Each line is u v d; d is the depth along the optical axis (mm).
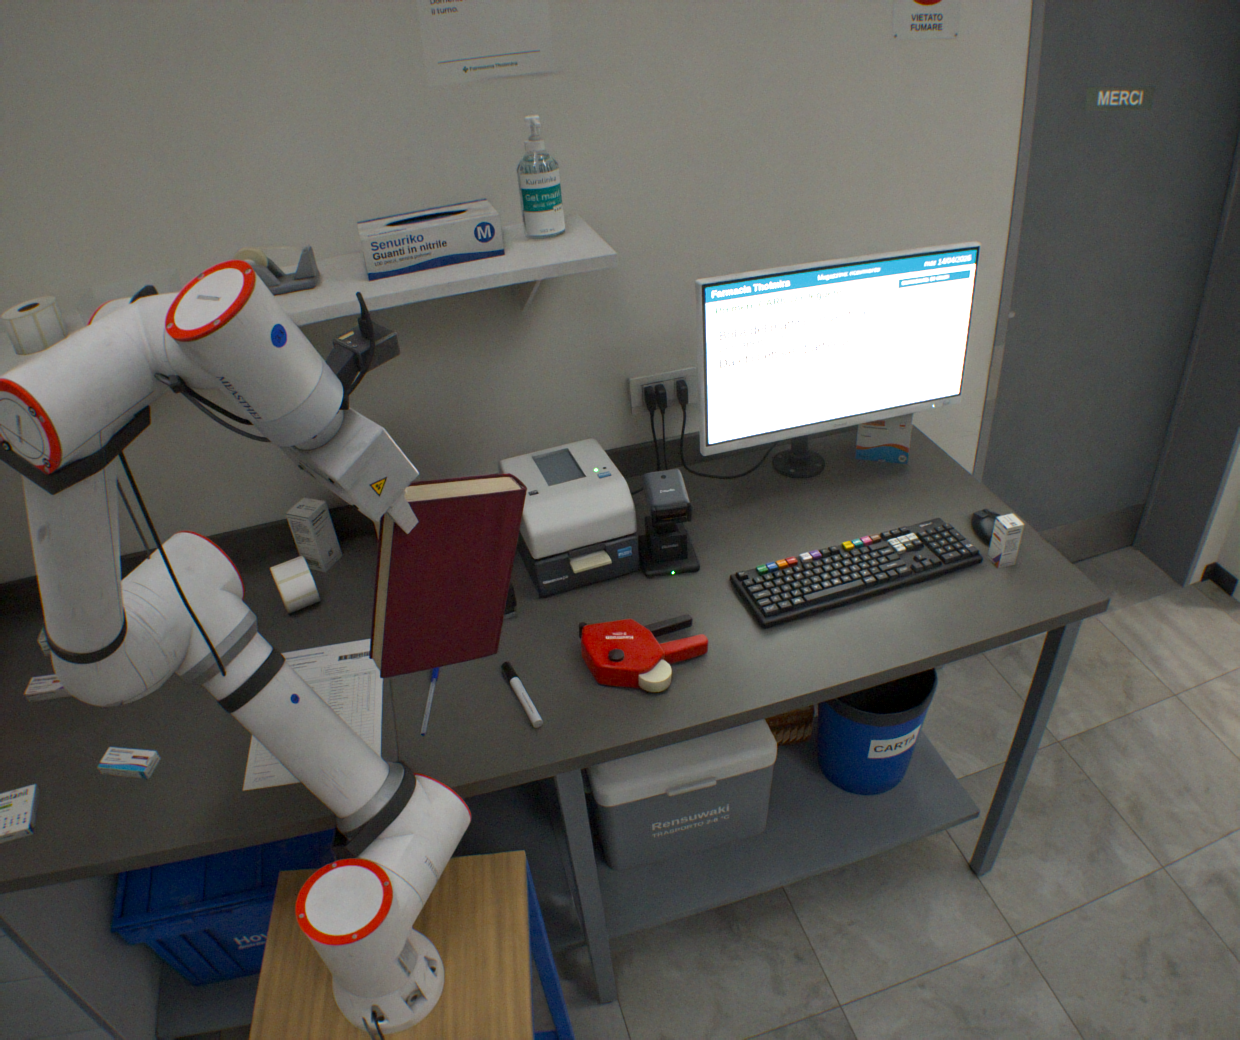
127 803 1184
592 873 1458
